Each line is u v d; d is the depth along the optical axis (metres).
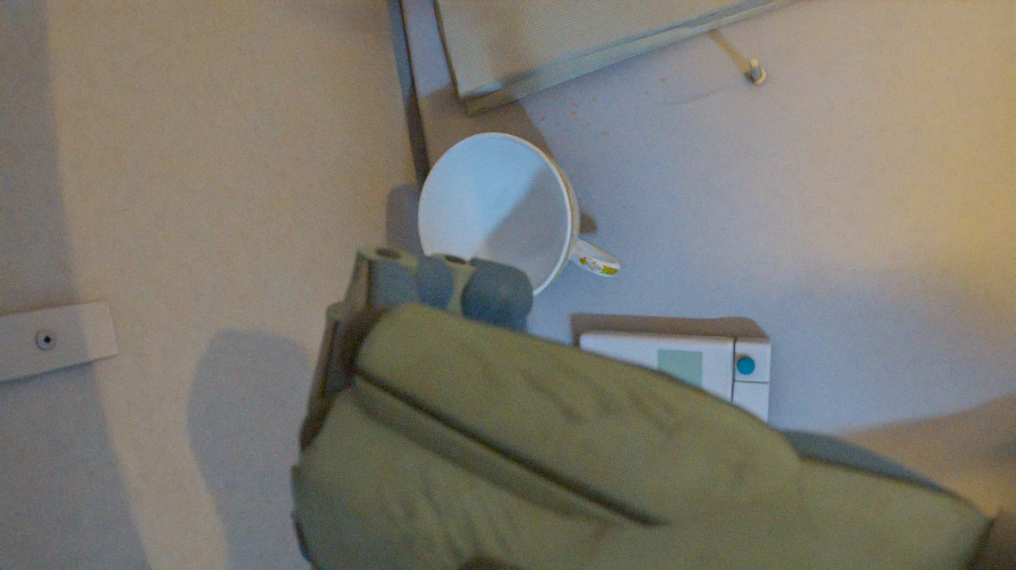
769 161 0.301
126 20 0.236
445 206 0.358
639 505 0.053
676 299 0.337
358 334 0.072
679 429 0.055
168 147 0.254
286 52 0.327
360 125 0.381
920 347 0.276
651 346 0.332
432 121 0.399
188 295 0.256
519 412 0.059
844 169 0.284
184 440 0.243
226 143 0.284
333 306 0.117
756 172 0.306
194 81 0.269
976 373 0.263
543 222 0.363
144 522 0.219
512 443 0.059
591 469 0.055
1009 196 0.245
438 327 0.068
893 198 0.274
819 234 0.295
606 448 0.055
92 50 0.221
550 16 0.326
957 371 0.268
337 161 0.357
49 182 0.202
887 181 0.274
